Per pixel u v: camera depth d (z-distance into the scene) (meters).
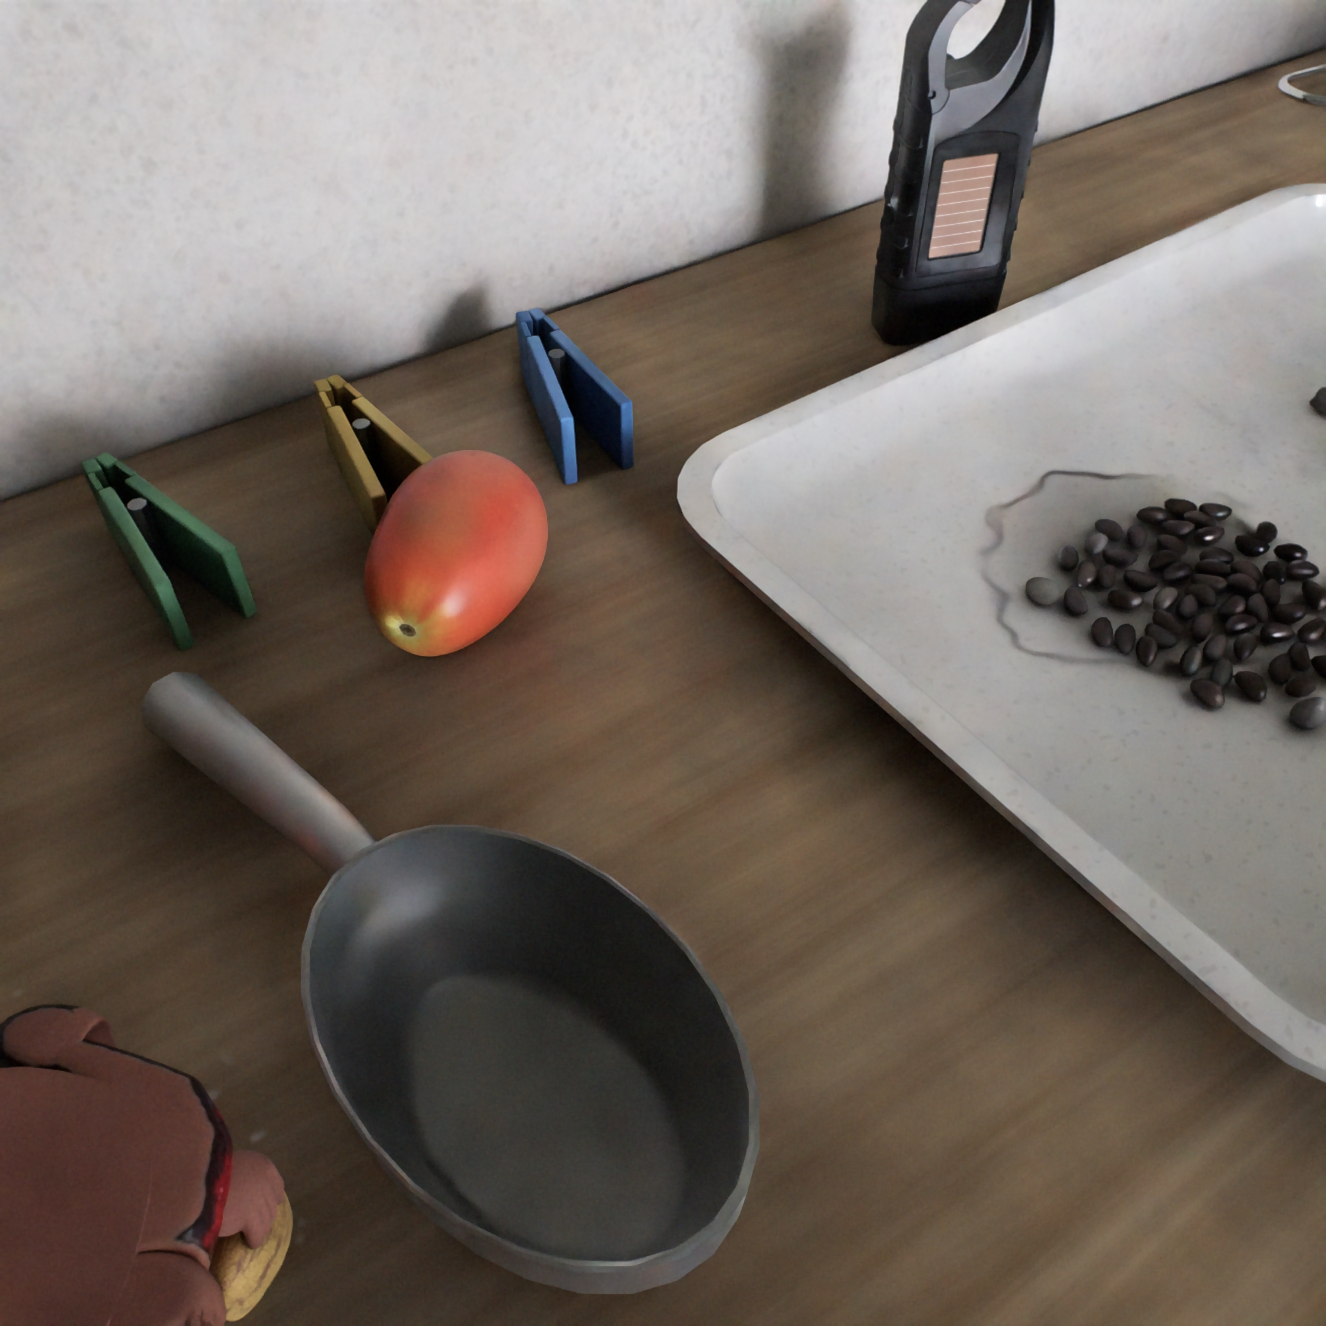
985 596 0.388
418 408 0.466
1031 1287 0.251
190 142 0.397
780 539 0.408
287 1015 0.294
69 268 0.400
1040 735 0.349
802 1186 0.265
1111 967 0.301
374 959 0.280
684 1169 0.262
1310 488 0.424
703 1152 0.256
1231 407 0.458
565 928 0.284
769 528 0.411
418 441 0.451
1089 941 0.306
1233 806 0.331
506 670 0.371
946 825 0.331
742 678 0.369
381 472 0.431
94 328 0.416
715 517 0.386
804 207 0.562
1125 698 0.358
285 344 0.459
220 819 0.334
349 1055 0.261
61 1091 0.184
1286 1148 0.270
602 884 0.267
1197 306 0.507
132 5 0.364
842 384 0.436
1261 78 0.676
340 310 0.463
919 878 0.319
